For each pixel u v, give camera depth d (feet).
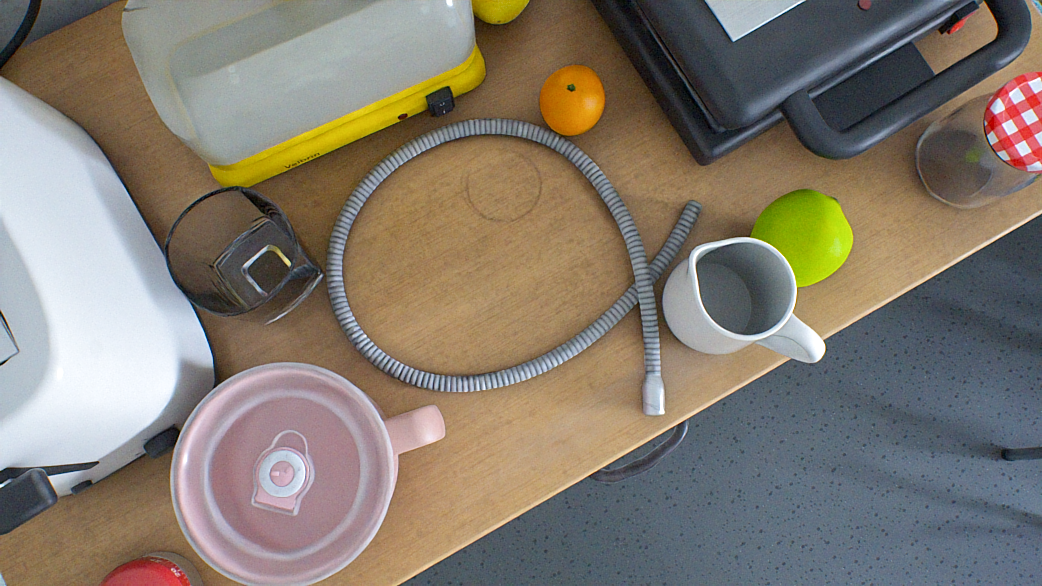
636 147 1.946
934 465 4.690
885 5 1.643
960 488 4.672
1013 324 4.826
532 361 1.835
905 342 4.797
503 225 1.910
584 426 1.842
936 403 4.745
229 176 1.781
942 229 1.928
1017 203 1.942
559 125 1.837
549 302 1.884
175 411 1.639
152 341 1.513
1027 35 1.688
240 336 1.859
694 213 1.883
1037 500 4.670
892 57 1.867
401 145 1.936
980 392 4.760
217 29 1.753
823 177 1.943
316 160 1.926
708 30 1.627
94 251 1.464
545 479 1.822
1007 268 4.878
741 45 1.624
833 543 4.612
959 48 2.000
